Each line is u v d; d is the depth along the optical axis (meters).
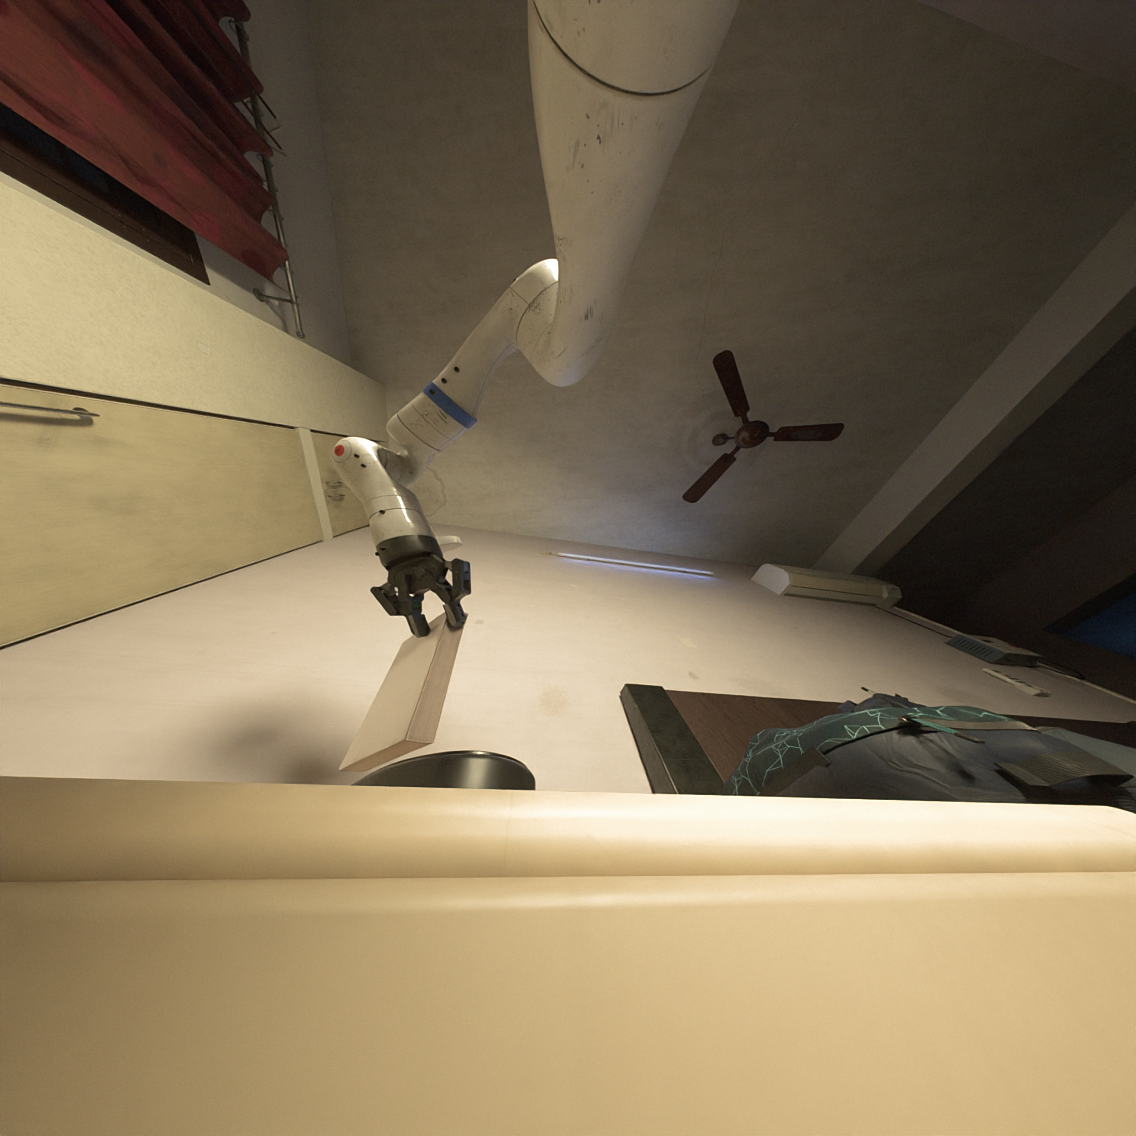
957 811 0.055
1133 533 2.287
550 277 0.268
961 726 0.262
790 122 1.314
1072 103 1.309
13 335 0.570
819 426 1.756
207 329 0.873
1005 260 1.594
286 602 0.978
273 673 0.690
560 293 0.231
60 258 0.603
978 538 2.624
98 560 0.746
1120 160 1.407
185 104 0.783
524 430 2.001
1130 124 1.347
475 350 0.313
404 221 1.445
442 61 1.201
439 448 0.384
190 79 0.777
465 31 1.165
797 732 0.335
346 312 1.629
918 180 1.423
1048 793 0.214
